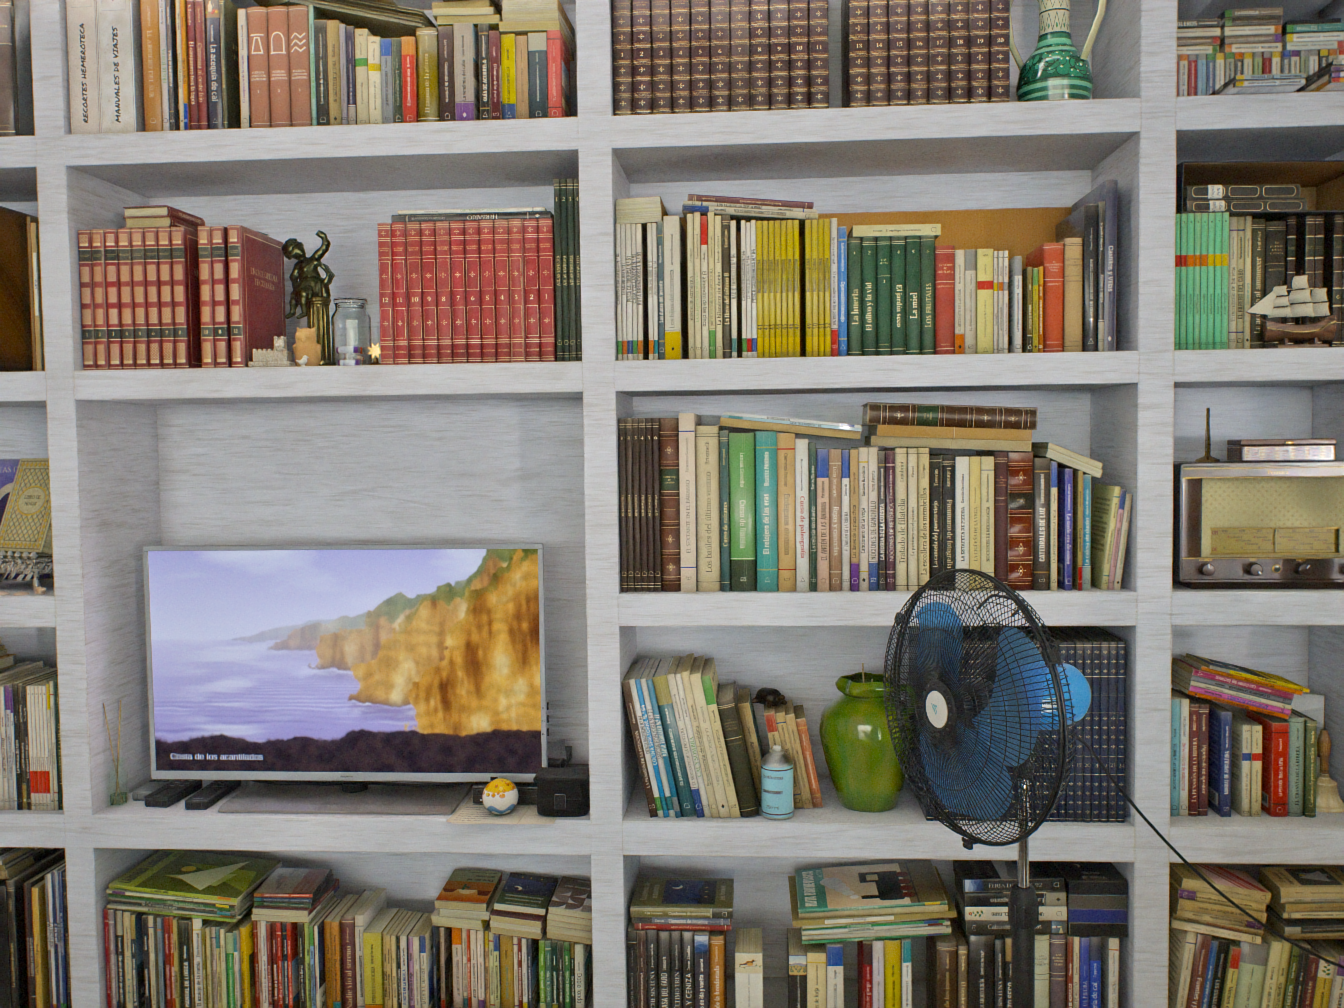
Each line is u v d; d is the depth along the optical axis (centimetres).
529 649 241.7
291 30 229.6
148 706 262.5
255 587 245.4
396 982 244.3
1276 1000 228.7
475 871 263.8
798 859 262.0
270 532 267.0
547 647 263.6
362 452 264.4
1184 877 229.4
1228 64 224.9
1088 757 226.2
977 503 225.4
